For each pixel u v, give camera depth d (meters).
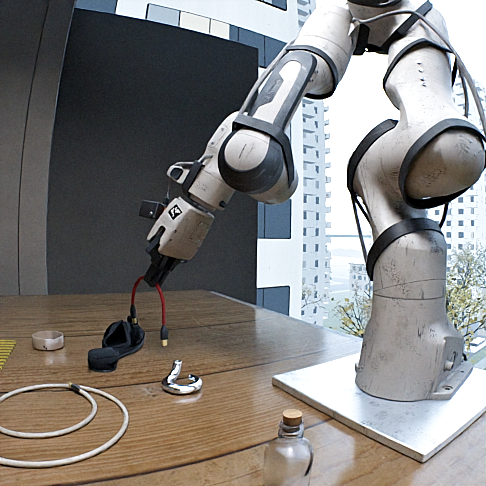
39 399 0.418
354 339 0.779
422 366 0.416
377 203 0.488
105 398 0.453
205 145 2.382
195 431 0.384
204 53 2.365
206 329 0.867
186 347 0.717
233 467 0.312
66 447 0.316
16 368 0.511
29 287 1.290
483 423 0.340
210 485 0.280
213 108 2.408
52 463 0.276
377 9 0.496
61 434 0.337
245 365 0.620
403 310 0.435
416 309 0.427
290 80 0.514
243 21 10.638
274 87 0.518
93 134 2.007
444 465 0.277
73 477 0.267
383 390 0.433
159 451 0.335
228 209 2.474
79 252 1.979
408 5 0.469
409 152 0.403
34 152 1.294
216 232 2.429
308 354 0.678
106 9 8.310
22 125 1.261
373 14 0.510
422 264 0.427
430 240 0.430
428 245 0.427
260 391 0.506
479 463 0.269
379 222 0.478
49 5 1.272
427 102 0.409
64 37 1.322
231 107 2.480
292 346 0.733
